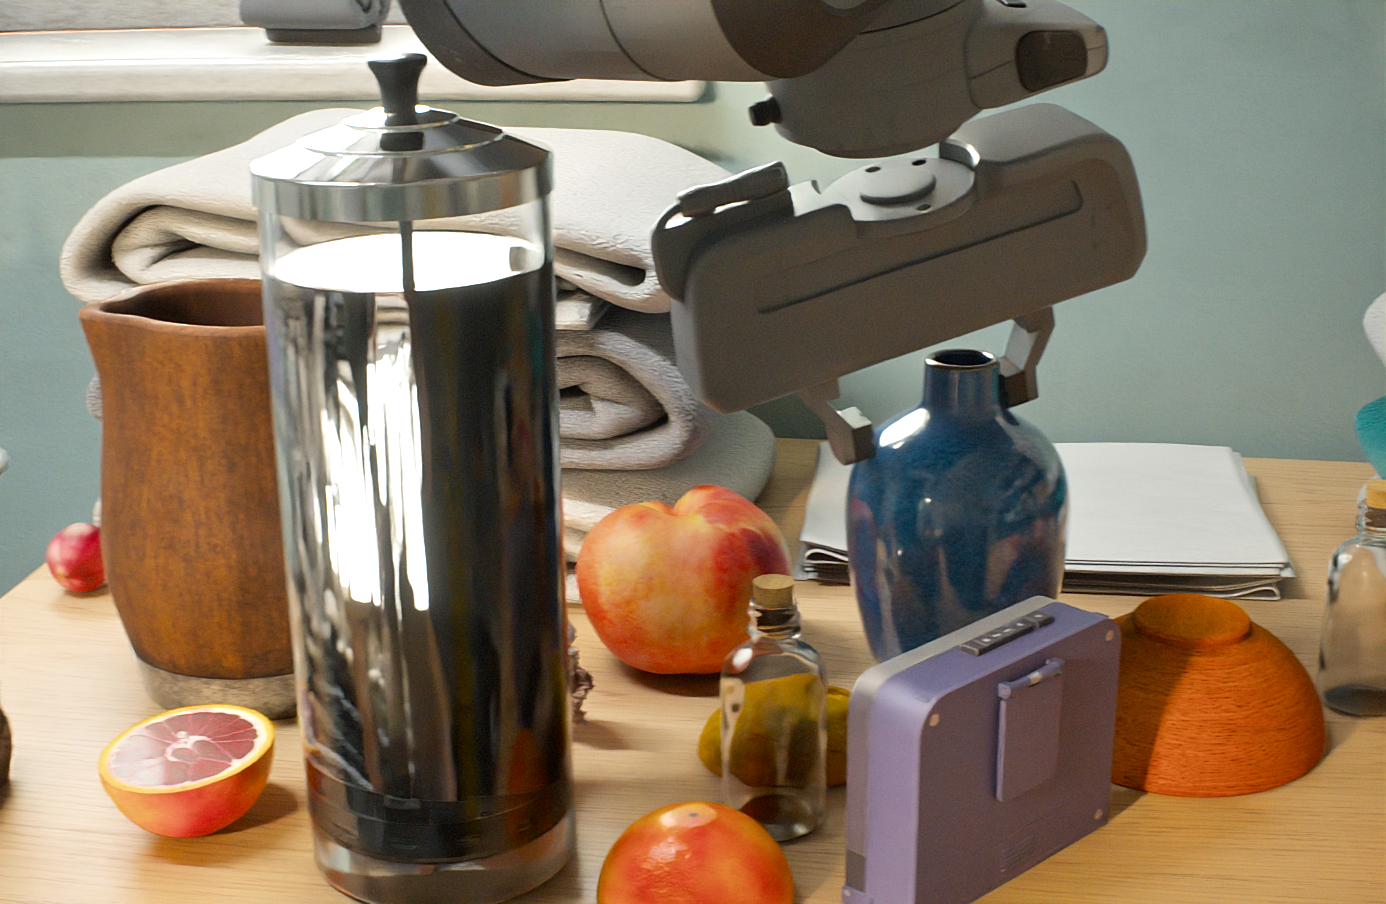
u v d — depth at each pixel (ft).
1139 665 2.622
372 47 4.143
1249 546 3.258
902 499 2.706
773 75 2.161
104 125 4.158
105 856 2.452
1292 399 3.884
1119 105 3.768
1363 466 3.799
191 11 4.594
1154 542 3.294
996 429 2.730
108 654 3.047
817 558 3.267
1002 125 2.668
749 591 2.840
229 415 2.664
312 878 2.404
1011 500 2.684
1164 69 3.731
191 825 2.427
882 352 2.652
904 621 2.760
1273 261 3.806
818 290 2.593
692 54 2.148
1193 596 2.746
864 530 2.764
